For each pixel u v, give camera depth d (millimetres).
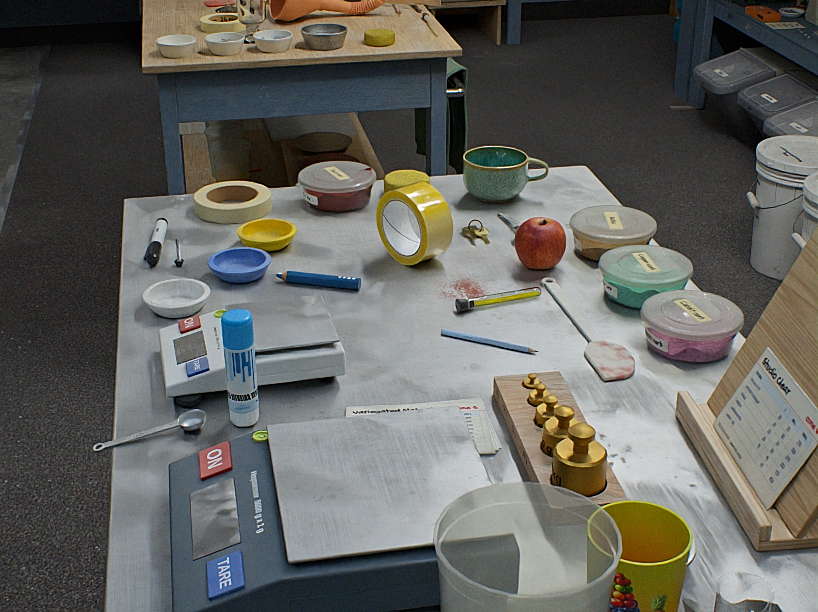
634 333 1490
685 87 5293
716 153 4716
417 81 2873
